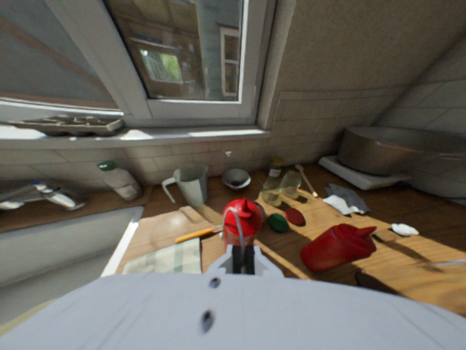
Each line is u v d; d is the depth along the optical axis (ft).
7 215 1.341
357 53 1.369
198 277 0.220
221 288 0.196
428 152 1.341
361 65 1.462
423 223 1.431
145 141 1.271
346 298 0.187
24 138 1.078
